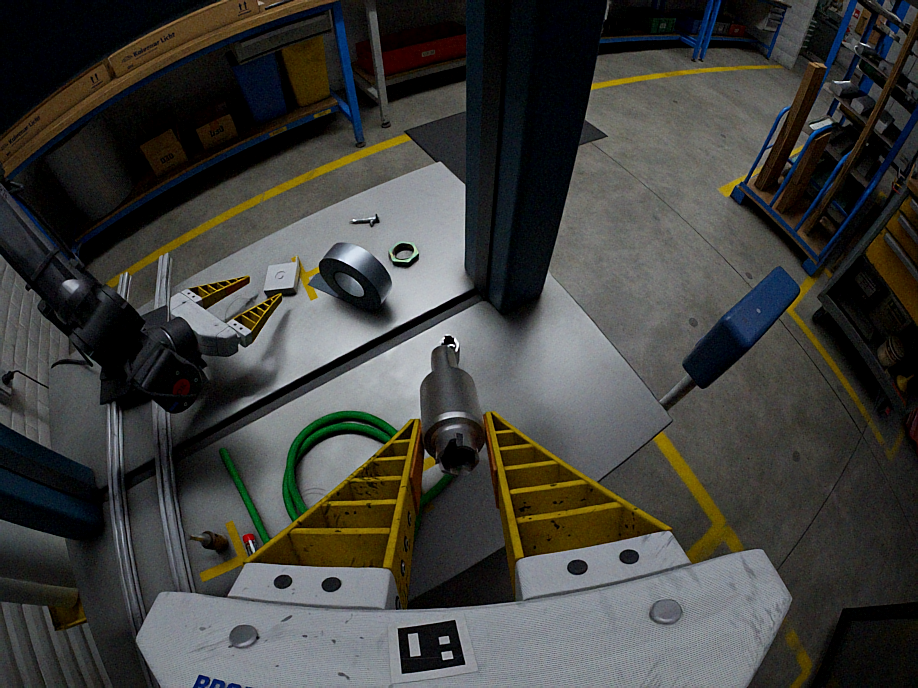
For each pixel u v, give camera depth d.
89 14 0.096
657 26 2.689
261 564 0.085
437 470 0.472
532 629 0.056
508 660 0.051
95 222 1.661
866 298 1.258
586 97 0.317
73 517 0.361
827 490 1.096
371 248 0.642
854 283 1.300
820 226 1.669
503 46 0.277
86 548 0.399
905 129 0.970
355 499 0.128
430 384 0.175
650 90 2.476
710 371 0.573
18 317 1.143
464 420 0.154
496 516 0.443
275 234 0.669
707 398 1.328
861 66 1.382
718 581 0.056
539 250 0.485
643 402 0.504
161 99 1.810
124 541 0.397
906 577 0.802
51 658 0.516
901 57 0.655
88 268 1.765
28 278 0.261
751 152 2.142
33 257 0.262
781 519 1.076
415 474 0.135
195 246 1.770
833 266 1.606
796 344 1.421
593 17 0.246
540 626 0.057
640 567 0.073
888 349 1.110
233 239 1.774
